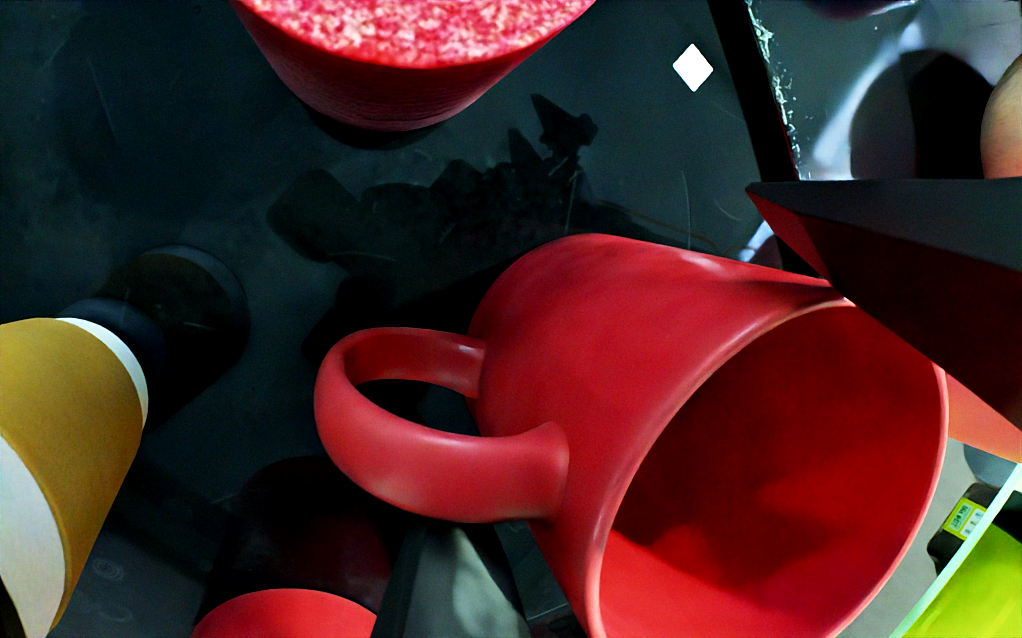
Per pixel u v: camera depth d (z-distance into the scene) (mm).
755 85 166
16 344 89
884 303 62
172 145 128
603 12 149
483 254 157
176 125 127
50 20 111
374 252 149
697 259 104
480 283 159
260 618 149
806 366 123
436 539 81
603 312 97
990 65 195
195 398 145
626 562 128
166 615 157
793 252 185
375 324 154
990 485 271
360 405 84
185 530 152
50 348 97
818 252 67
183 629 160
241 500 155
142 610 154
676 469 161
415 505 79
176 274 136
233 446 151
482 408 134
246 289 142
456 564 81
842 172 172
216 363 144
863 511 105
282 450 155
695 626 106
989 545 639
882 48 166
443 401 164
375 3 66
